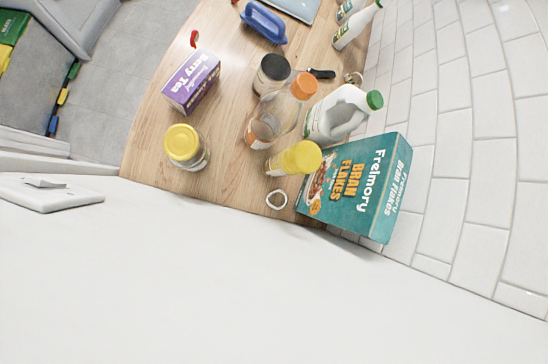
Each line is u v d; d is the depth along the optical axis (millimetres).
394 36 439
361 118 330
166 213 183
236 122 404
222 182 409
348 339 71
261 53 400
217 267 108
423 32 331
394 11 448
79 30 402
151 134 314
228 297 80
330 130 406
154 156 325
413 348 67
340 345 65
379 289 149
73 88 582
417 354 62
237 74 384
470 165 227
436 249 255
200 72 283
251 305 80
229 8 332
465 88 236
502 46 159
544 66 103
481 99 209
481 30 189
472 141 226
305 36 449
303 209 446
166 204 227
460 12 225
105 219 96
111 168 266
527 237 133
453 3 237
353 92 316
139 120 295
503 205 171
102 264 55
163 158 336
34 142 373
